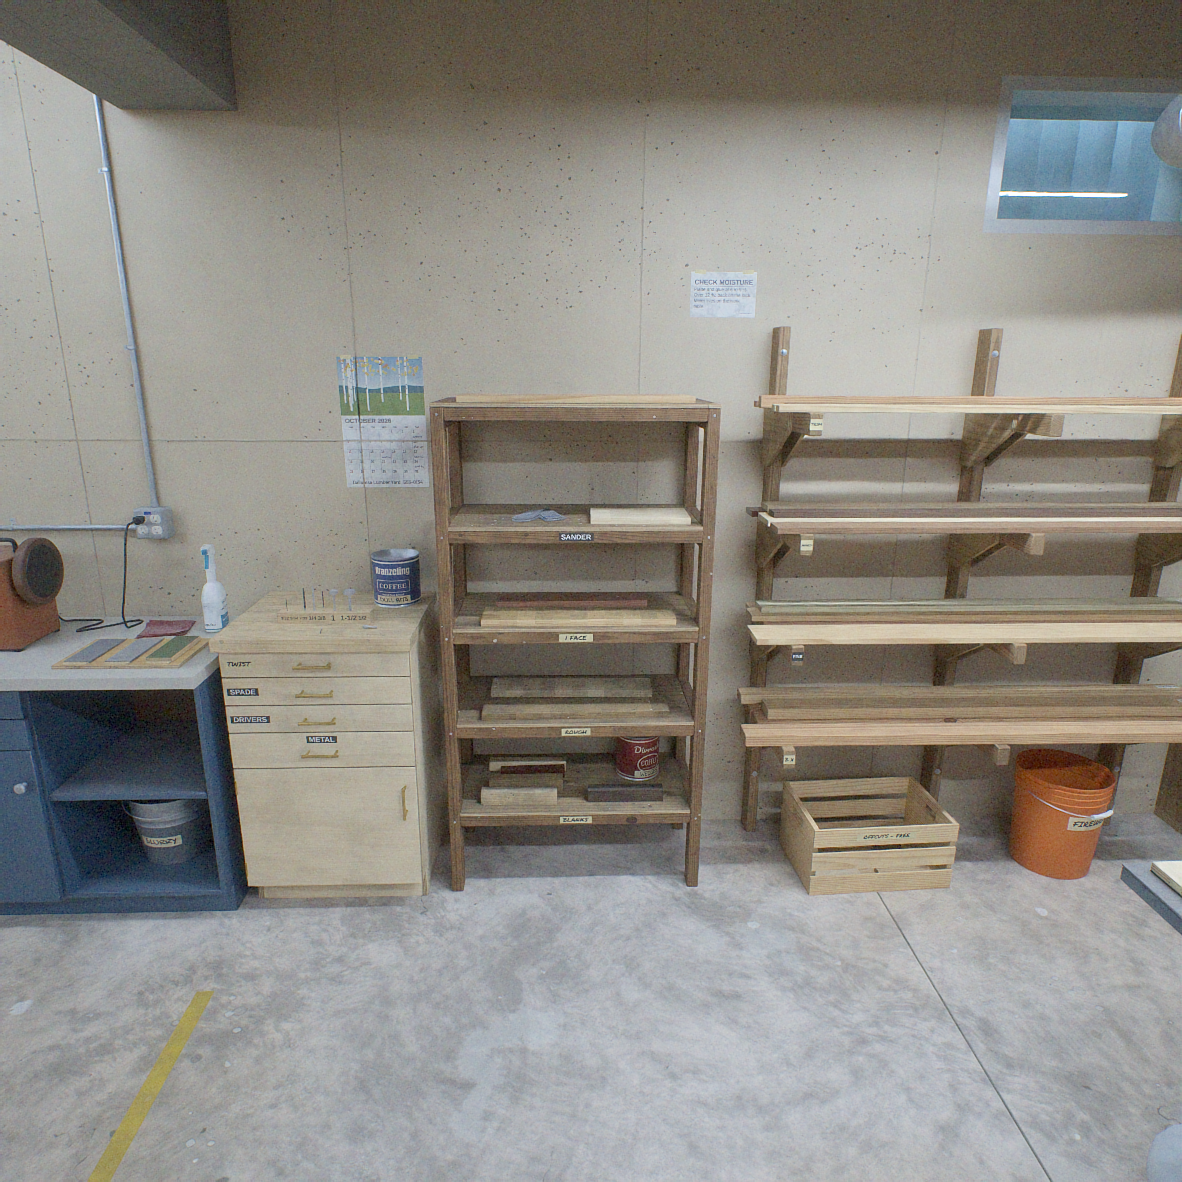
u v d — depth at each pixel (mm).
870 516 2527
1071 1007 2256
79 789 2464
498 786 2780
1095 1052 2108
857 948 2479
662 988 2315
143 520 2689
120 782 2507
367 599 2747
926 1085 2008
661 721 2596
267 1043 2119
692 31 2427
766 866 2882
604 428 2740
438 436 2315
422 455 2739
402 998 2272
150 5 1918
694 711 2590
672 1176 1779
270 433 2701
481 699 2756
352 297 2595
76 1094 1968
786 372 2626
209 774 2434
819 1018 2212
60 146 2445
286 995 2280
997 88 2502
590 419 2320
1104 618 2677
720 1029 2173
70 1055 2078
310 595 2790
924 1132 1885
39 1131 1873
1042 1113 1935
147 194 2490
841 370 2718
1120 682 3030
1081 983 2344
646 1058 2081
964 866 2890
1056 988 2325
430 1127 1889
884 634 2521
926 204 2586
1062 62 2489
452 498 2721
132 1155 1818
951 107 2511
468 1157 1818
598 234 2572
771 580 2818
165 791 2456
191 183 2487
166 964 2394
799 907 2665
